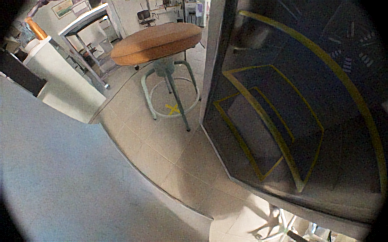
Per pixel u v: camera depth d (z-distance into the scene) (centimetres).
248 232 29.7
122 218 16.5
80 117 55.2
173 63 33.4
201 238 23.0
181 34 15.7
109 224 10.9
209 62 20.0
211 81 24.7
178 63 35.9
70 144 21.7
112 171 36.6
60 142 15.8
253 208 38.3
